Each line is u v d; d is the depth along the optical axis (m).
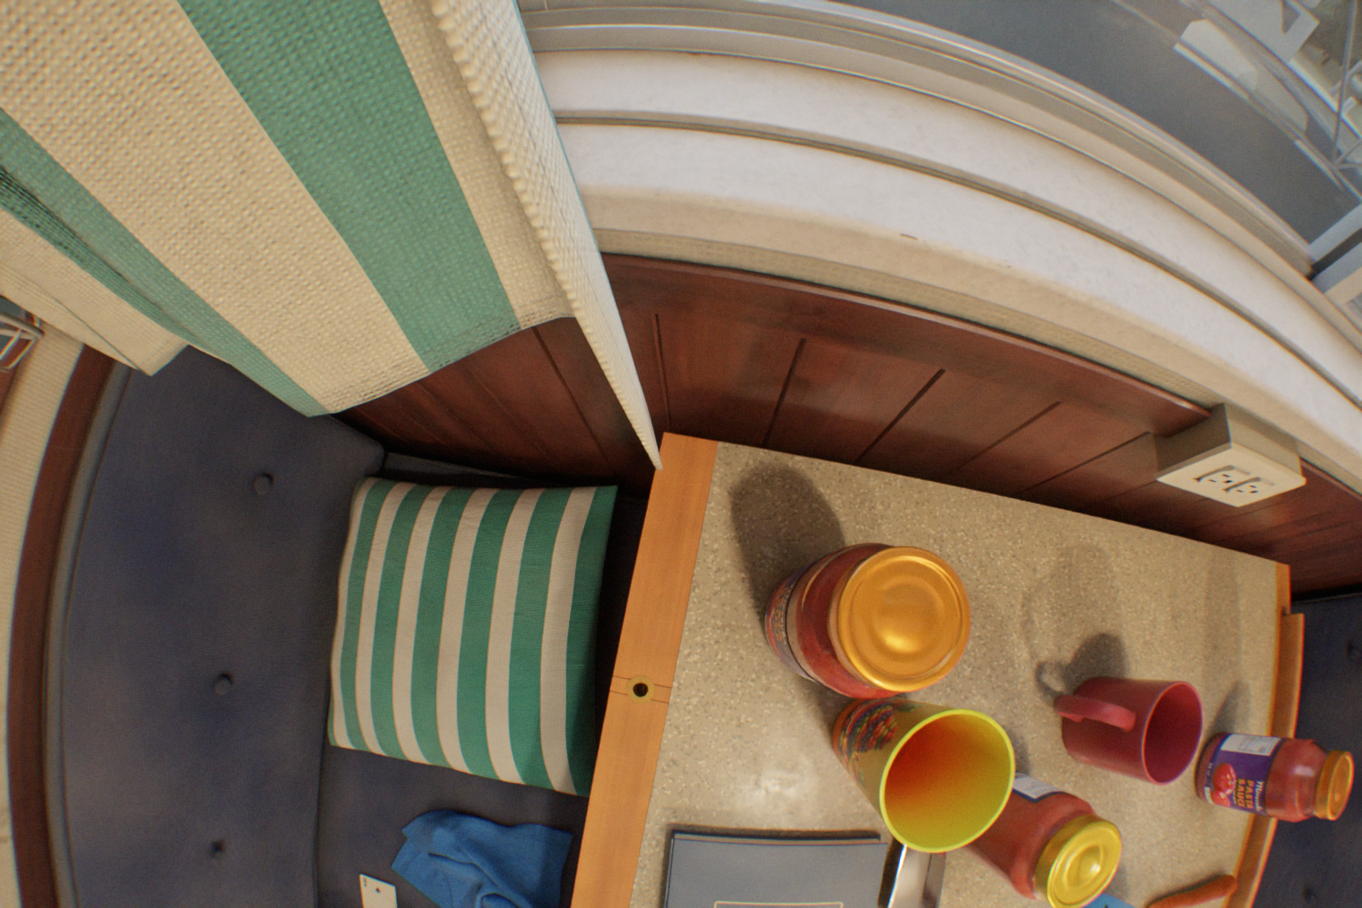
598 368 0.353
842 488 0.383
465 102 0.068
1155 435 0.259
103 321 0.089
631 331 0.295
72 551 0.212
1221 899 0.254
